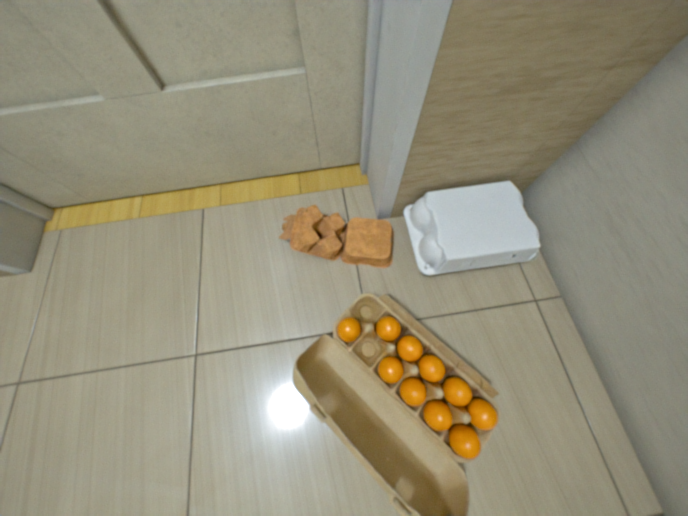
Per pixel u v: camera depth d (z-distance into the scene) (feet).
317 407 1.238
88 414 1.521
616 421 1.417
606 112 1.254
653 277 1.168
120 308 1.748
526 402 1.465
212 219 1.976
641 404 1.297
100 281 1.824
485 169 1.538
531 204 1.800
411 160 1.364
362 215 1.943
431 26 0.802
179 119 1.514
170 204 2.040
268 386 1.541
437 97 1.037
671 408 1.175
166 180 1.946
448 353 1.415
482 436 1.333
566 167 1.501
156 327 1.693
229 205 2.017
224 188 2.077
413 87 0.982
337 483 1.362
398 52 0.973
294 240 1.685
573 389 1.486
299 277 1.783
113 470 1.418
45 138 1.498
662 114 1.054
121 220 2.004
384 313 1.583
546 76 1.023
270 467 1.397
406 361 1.460
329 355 1.512
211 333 1.666
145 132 1.558
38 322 1.732
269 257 1.845
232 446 1.438
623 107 1.182
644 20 0.881
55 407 1.541
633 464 1.347
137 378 1.584
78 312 1.748
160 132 1.573
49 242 1.955
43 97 1.339
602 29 0.888
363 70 1.411
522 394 1.481
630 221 1.223
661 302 1.152
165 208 2.028
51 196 1.920
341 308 1.696
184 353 1.628
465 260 1.462
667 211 1.085
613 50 0.965
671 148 1.043
